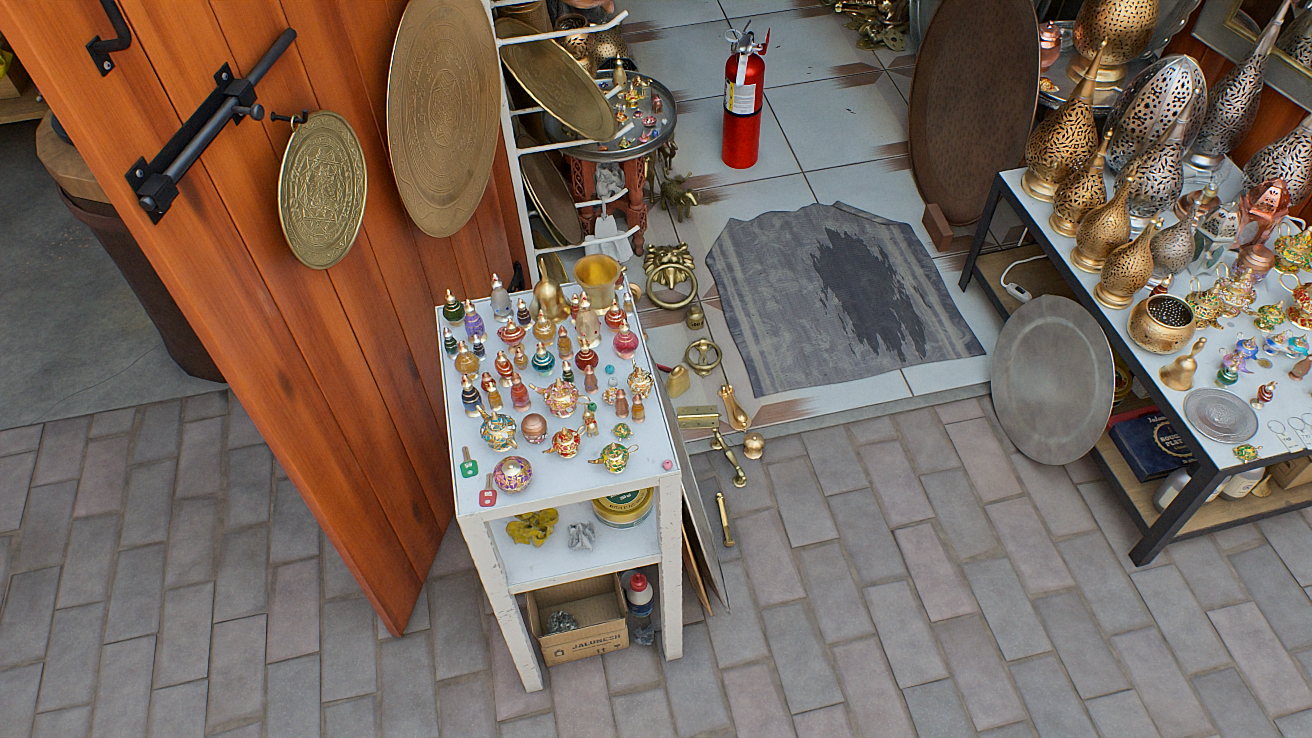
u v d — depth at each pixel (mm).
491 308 1392
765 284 2304
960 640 1737
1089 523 1881
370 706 1683
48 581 1851
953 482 1946
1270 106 1932
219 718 1676
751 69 2345
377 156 1341
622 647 1731
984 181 2219
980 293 2275
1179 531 1753
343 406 1368
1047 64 2102
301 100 1133
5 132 2764
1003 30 2128
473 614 1789
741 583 1815
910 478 1954
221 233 1027
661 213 2479
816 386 2110
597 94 1927
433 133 1448
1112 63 2017
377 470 1517
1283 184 1727
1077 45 2038
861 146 2634
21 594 1835
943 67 2405
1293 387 1637
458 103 1517
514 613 1420
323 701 1690
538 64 1804
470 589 1822
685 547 1472
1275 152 1796
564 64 1903
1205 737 1619
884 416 2058
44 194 2584
